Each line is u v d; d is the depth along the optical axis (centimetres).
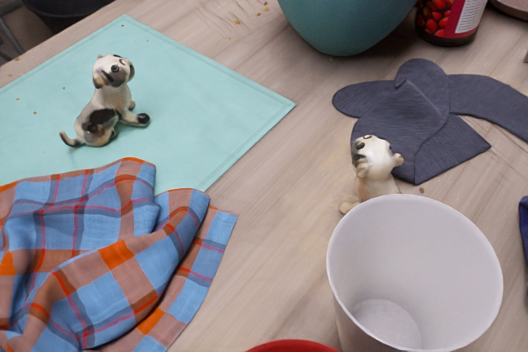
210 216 41.6
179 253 37.4
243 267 38.7
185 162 45.5
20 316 33.4
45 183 43.8
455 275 29.5
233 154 46.0
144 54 55.8
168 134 47.8
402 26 59.0
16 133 48.0
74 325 34.4
